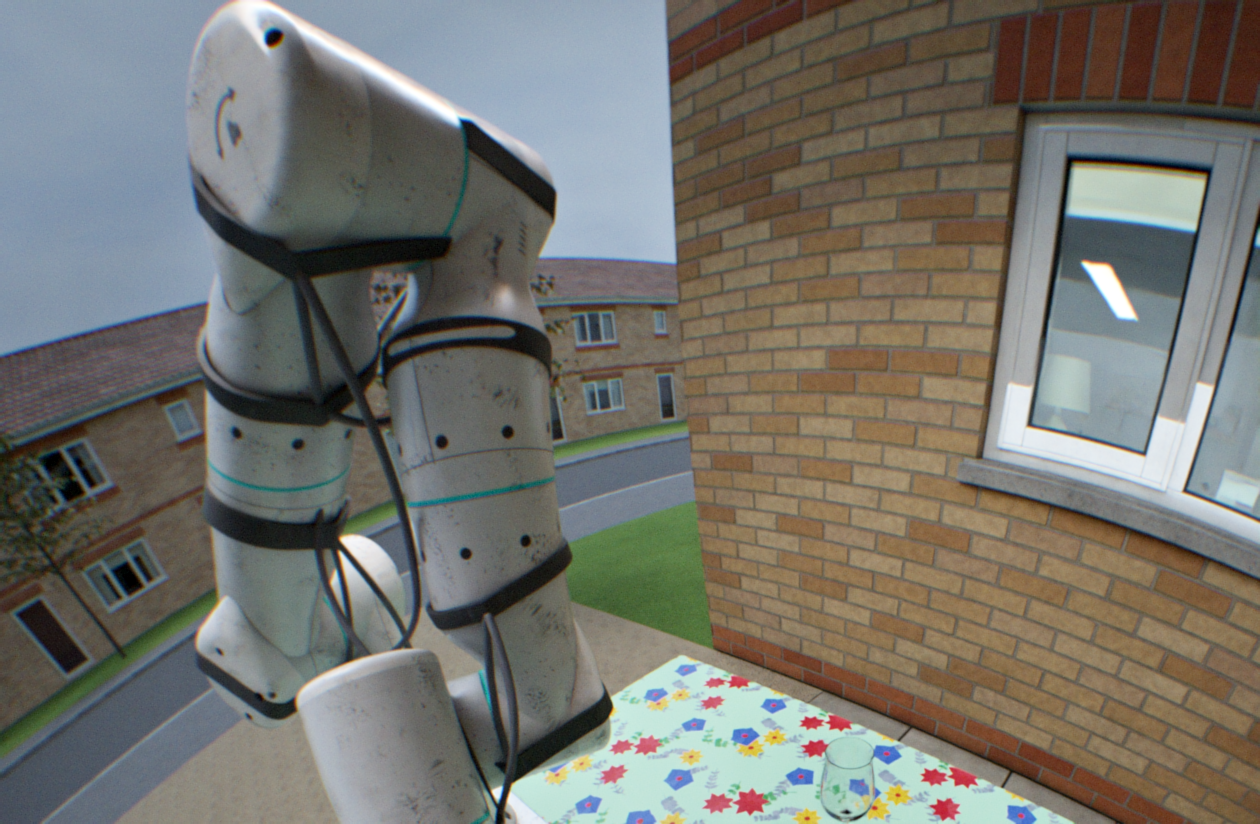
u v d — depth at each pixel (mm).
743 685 882
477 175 100
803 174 752
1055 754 1681
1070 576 1258
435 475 195
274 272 73
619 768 725
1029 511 1202
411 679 221
